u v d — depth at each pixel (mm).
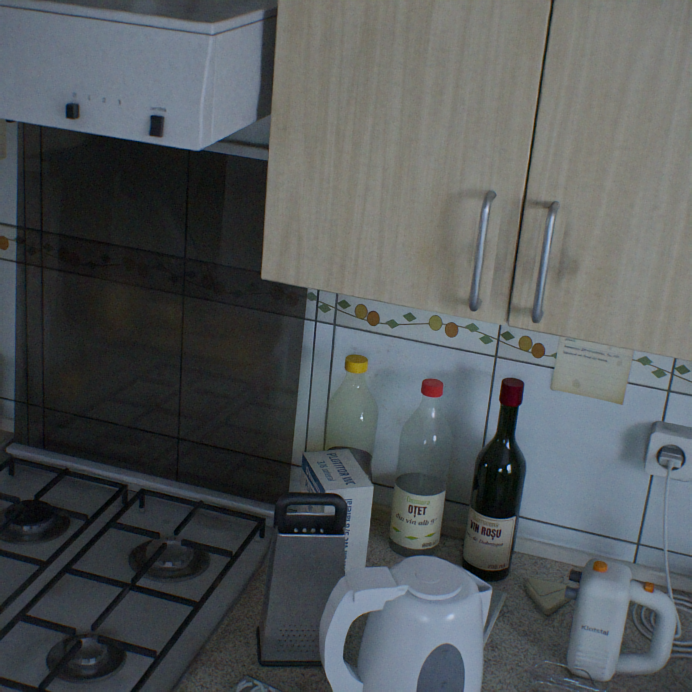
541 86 1410
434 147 1380
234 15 1340
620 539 1828
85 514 1842
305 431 1929
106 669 1571
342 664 1389
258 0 1472
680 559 1808
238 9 1386
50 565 1781
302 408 1916
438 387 1743
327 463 1719
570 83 1312
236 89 1369
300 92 1406
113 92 1310
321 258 1468
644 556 1824
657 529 1803
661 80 1282
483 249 1367
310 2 1367
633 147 1314
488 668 1600
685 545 1798
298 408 1918
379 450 1900
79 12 1313
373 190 1420
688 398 1722
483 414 1826
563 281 1388
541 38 1305
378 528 1900
